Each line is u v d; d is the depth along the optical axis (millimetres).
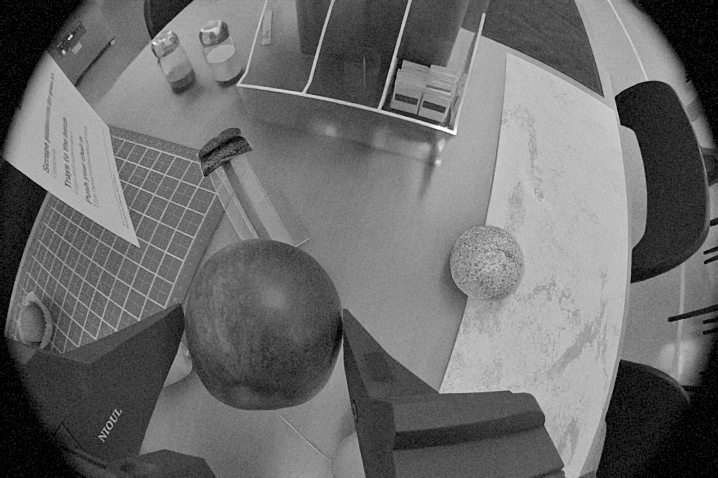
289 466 241
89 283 275
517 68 395
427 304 292
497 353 279
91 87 1285
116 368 76
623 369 340
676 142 393
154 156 323
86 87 1288
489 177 335
